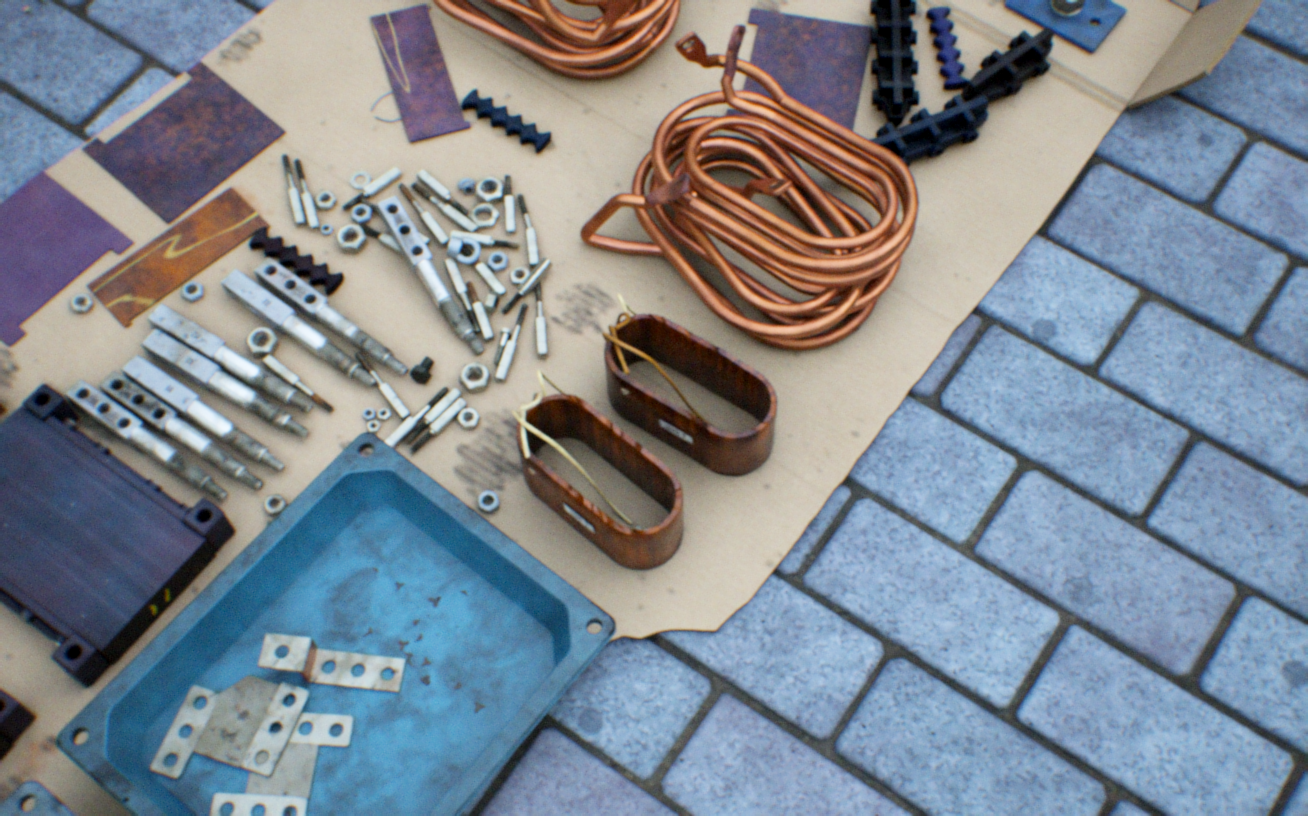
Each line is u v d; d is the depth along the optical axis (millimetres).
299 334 1455
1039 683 1332
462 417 1427
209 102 1587
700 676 1339
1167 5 1637
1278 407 1444
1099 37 1611
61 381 1454
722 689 1336
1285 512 1400
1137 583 1371
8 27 1639
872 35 1595
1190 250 1516
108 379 1433
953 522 1397
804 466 1413
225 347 1449
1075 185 1556
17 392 1449
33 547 1344
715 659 1342
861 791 1295
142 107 1587
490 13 1639
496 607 1351
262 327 1478
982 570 1377
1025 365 1464
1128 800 1295
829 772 1302
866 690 1336
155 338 1451
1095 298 1493
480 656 1332
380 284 1498
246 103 1586
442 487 1346
